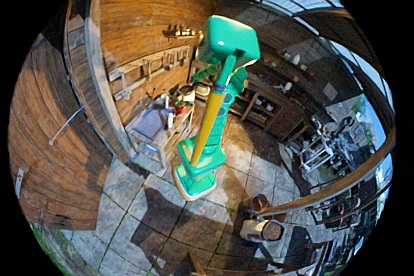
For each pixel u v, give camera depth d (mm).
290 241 1052
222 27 184
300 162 2134
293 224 1254
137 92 1128
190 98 1907
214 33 188
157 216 1149
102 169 1135
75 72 357
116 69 685
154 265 728
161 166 1491
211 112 398
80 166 723
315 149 2087
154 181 1405
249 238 967
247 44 212
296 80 1652
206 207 1341
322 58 1051
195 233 1113
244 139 2158
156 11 594
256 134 2317
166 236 1024
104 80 576
